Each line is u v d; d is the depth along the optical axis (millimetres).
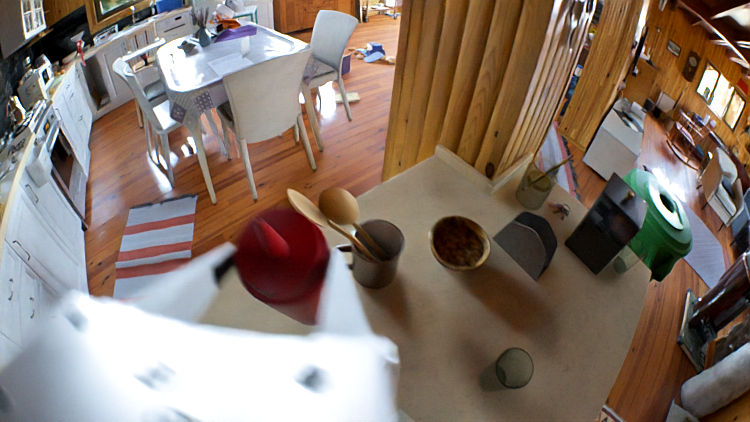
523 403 373
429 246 573
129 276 1347
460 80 601
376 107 2578
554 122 2778
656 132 3416
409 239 581
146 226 1591
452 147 721
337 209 419
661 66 3526
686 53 2761
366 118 2450
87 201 1676
